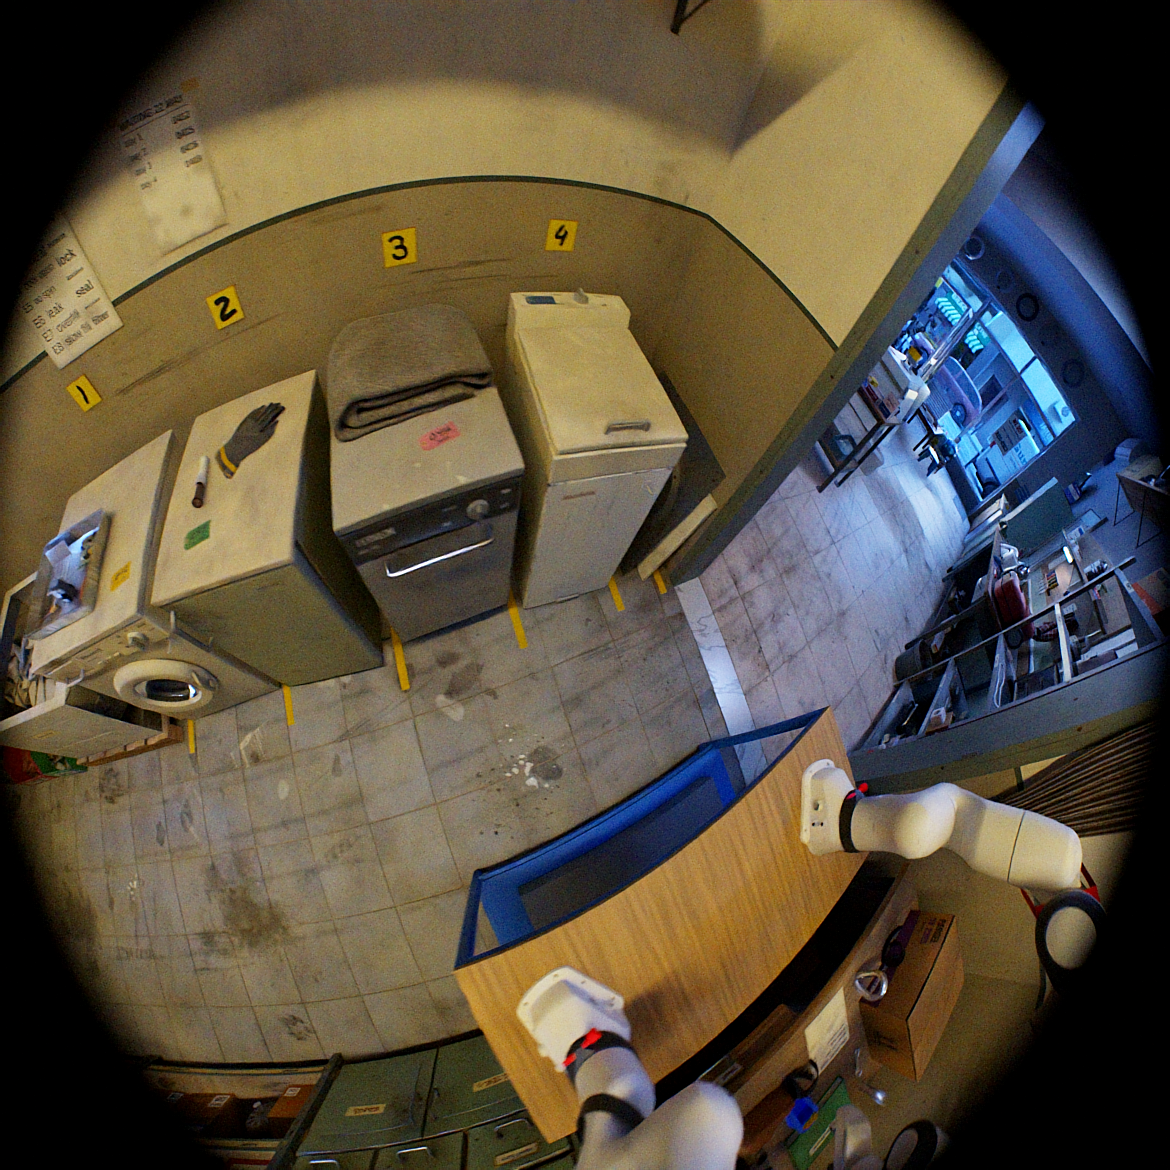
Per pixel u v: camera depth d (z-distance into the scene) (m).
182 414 0.651
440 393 0.786
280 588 0.668
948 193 0.281
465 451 0.781
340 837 1.045
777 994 0.742
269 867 0.890
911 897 0.554
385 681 1.328
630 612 1.681
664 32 0.411
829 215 0.573
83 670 0.372
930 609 2.426
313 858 0.975
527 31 0.377
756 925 0.570
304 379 0.774
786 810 0.689
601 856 1.041
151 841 0.680
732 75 0.509
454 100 0.471
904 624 2.204
